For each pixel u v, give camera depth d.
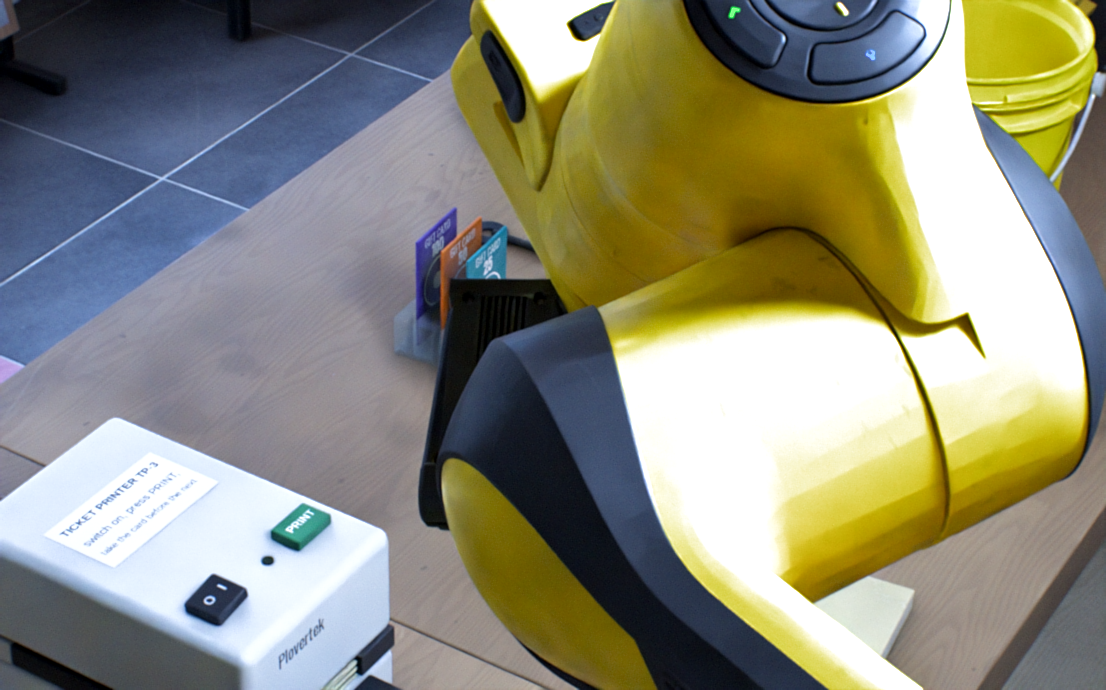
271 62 4.061
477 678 1.408
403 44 4.126
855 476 0.607
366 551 1.310
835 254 0.627
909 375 0.610
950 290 0.612
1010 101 1.621
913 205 0.606
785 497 0.600
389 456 1.584
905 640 1.444
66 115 3.894
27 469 1.564
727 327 0.611
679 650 0.562
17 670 1.352
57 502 1.336
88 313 3.419
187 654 1.254
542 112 0.735
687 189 0.642
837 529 0.610
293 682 1.281
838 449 0.604
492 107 0.835
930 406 0.611
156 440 1.385
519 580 0.605
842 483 0.606
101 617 1.281
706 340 0.608
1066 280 0.628
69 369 1.658
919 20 0.601
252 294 1.742
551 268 0.850
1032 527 1.537
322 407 1.628
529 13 0.754
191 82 3.996
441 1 4.266
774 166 0.615
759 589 0.563
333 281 1.758
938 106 0.605
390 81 4.014
